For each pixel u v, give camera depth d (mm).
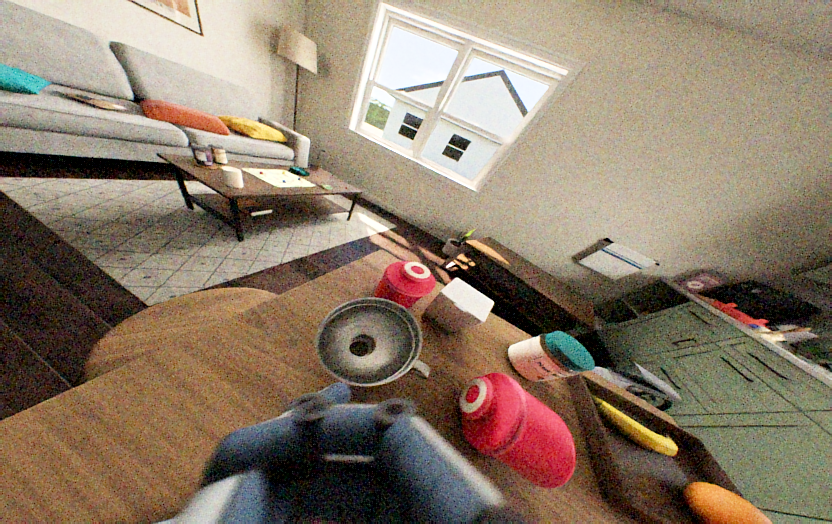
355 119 2204
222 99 1648
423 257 1922
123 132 1121
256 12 1627
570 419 315
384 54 1846
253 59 1810
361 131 2281
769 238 1378
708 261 1571
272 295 563
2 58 977
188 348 206
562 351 295
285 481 67
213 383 192
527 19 1322
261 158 1791
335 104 2174
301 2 1769
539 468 186
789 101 1093
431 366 297
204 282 898
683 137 1307
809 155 1152
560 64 1357
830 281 1186
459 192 2108
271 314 268
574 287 2123
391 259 498
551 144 1599
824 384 823
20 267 696
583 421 313
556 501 220
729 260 1519
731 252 1492
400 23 1675
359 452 68
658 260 1701
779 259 1410
